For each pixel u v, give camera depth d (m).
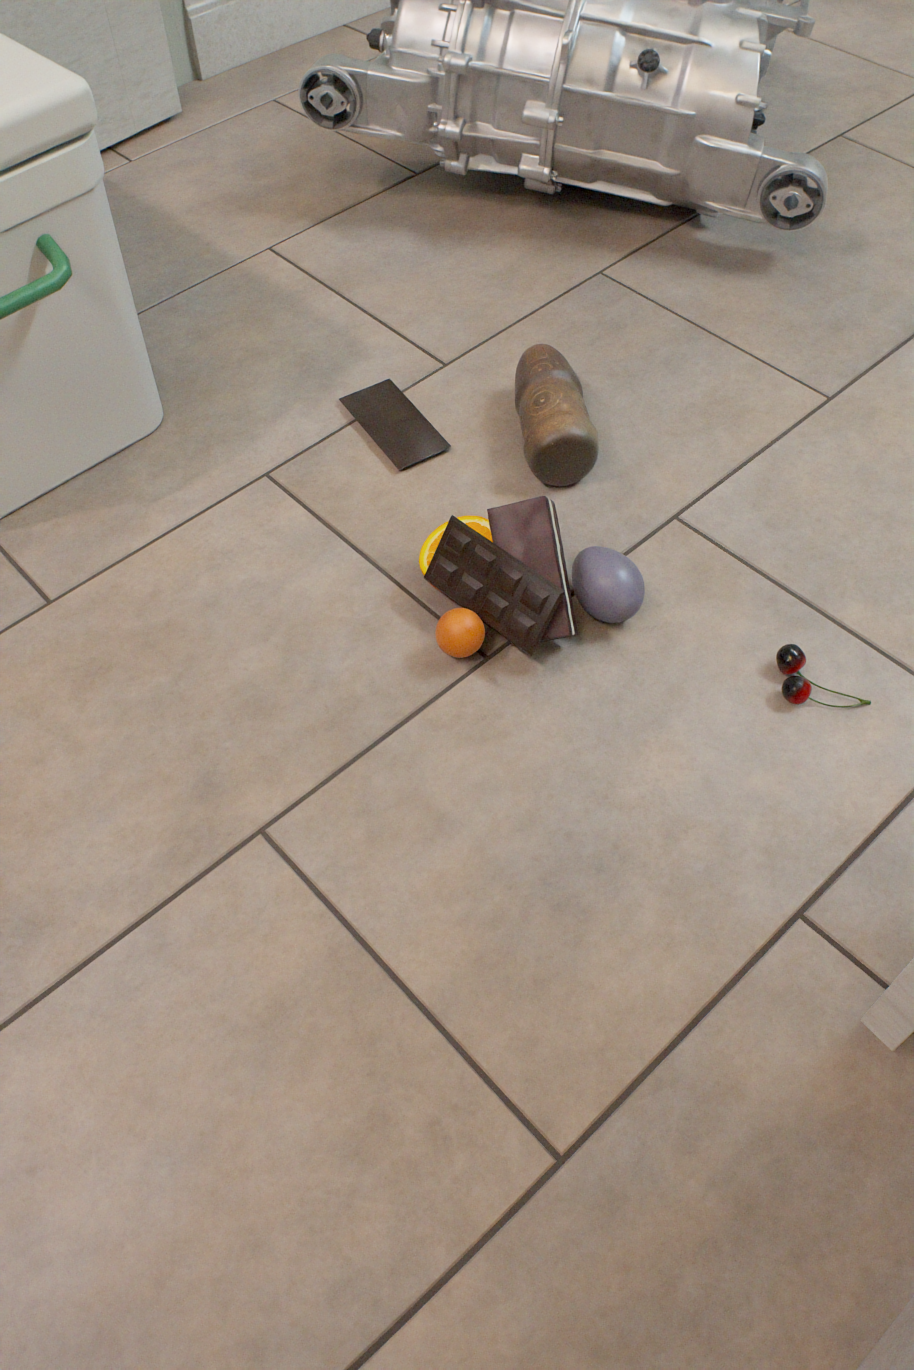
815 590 0.947
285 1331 0.622
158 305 1.243
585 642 0.922
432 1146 0.682
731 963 0.747
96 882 0.802
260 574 0.984
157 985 0.753
